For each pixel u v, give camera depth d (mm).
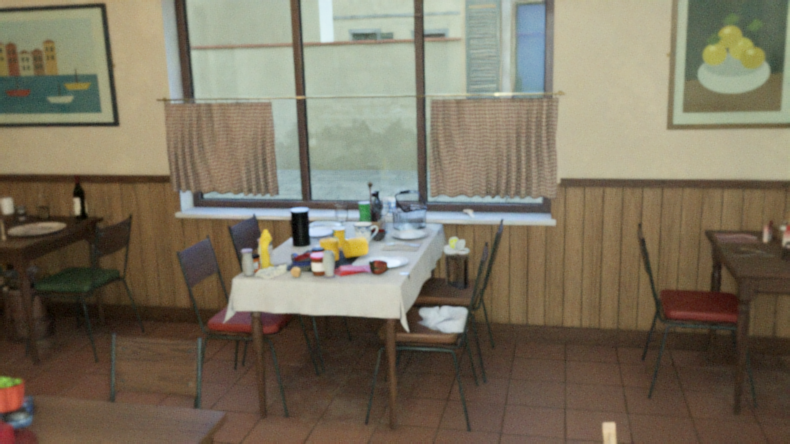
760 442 3359
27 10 4780
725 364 4177
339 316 4807
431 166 4394
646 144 4173
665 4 3990
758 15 3895
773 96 3967
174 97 4780
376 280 3412
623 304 4406
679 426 3521
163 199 4906
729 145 4081
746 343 3508
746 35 3928
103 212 5026
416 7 4436
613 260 4360
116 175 4917
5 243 4320
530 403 3790
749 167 4084
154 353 2626
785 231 3748
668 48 4036
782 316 4226
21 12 4805
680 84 4052
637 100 4130
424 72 4542
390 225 4475
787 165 4041
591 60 4135
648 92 4109
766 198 4102
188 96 4879
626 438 3429
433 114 4346
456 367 3499
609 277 4388
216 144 4681
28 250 4349
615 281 4386
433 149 4392
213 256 4052
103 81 4791
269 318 3798
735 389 3578
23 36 4841
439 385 4024
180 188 4821
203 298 5010
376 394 3943
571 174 4299
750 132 4043
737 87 3995
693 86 4041
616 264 4362
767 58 3932
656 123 4136
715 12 3935
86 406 2262
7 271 4852
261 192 4672
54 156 5008
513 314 4566
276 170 4647
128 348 2636
